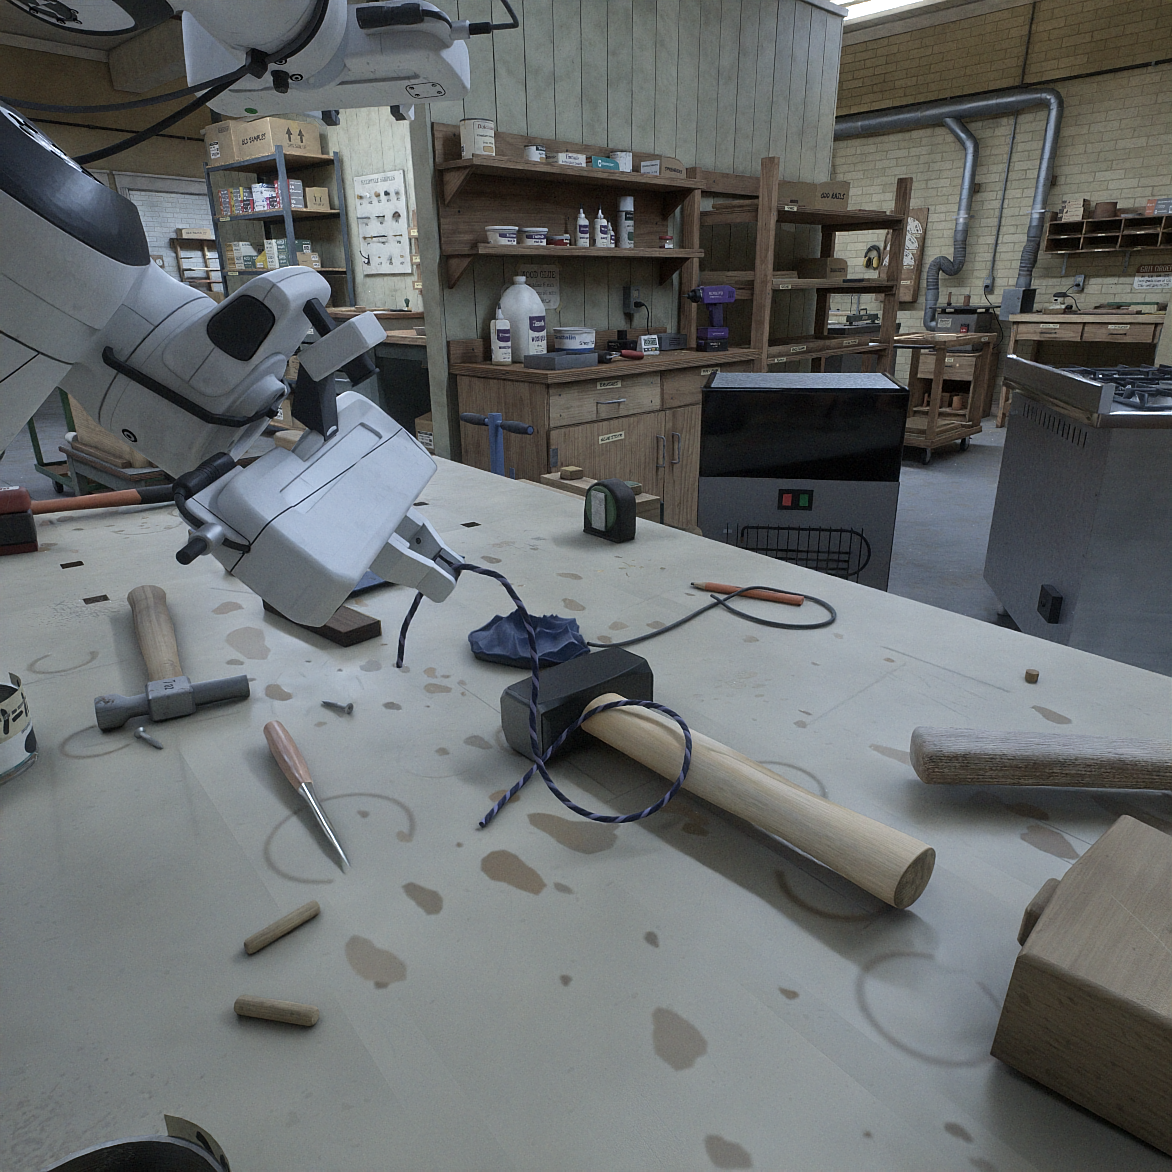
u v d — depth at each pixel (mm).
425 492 1326
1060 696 658
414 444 552
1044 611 2371
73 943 424
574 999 385
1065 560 2309
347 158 5908
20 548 1039
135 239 370
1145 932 341
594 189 3301
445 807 526
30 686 695
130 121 8314
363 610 847
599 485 1054
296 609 392
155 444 424
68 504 1170
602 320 3514
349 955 412
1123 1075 317
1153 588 2164
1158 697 656
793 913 436
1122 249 6342
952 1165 314
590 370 2799
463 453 3108
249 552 385
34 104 488
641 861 475
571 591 892
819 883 457
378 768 570
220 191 6452
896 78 7430
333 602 394
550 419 2761
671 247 3504
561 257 3262
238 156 6134
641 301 3652
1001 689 670
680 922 430
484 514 1196
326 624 772
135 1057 362
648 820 511
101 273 344
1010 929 425
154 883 465
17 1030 376
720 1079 347
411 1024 374
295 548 381
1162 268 6446
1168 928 343
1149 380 2401
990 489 4921
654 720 552
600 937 421
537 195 3114
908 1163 315
